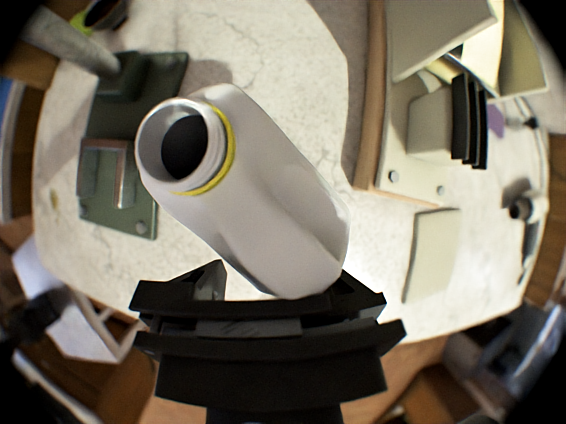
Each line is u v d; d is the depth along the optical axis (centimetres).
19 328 14.4
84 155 17.7
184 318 7.6
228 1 19.8
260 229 6.9
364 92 22.9
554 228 25.2
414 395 129.4
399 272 26.5
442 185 19.2
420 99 15.6
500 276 29.8
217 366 5.5
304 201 10.7
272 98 22.5
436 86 17.6
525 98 23.1
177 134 11.3
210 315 6.8
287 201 10.4
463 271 27.9
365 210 24.9
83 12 12.8
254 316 6.9
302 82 22.4
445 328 29.8
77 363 58.2
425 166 18.8
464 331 123.3
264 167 9.0
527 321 159.5
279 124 22.9
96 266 23.8
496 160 25.5
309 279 7.1
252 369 5.4
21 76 10.2
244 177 8.0
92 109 19.4
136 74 17.4
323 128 23.3
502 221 27.5
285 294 7.2
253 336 6.4
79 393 40.6
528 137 25.7
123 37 19.2
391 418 149.9
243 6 20.2
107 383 59.1
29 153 29.2
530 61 5.3
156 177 7.2
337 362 5.4
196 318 7.0
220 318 7.0
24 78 11.1
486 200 26.3
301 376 5.2
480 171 25.5
